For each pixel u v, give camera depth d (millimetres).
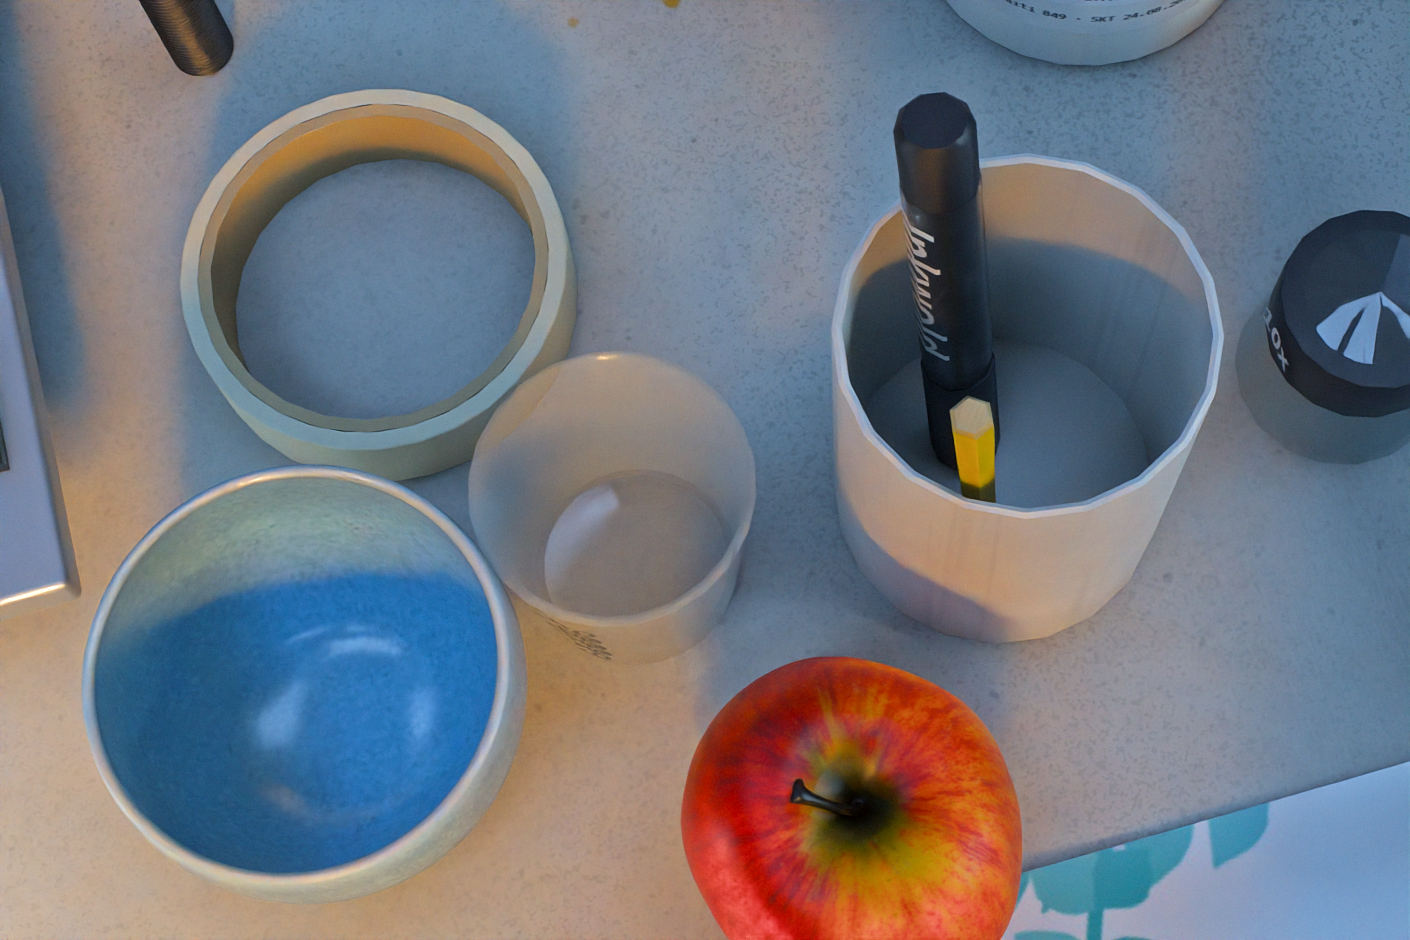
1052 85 585
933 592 517
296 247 583
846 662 492
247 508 510
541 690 547
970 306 479
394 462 551
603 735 543
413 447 544
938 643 545
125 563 492
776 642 547
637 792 538
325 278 580
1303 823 526
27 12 607
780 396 565
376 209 585
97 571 561
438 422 542
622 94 591
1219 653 541
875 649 545
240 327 578
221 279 566
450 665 536
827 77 589
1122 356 536
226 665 535
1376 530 548
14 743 550
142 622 510
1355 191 573
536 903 532
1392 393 514
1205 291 461
